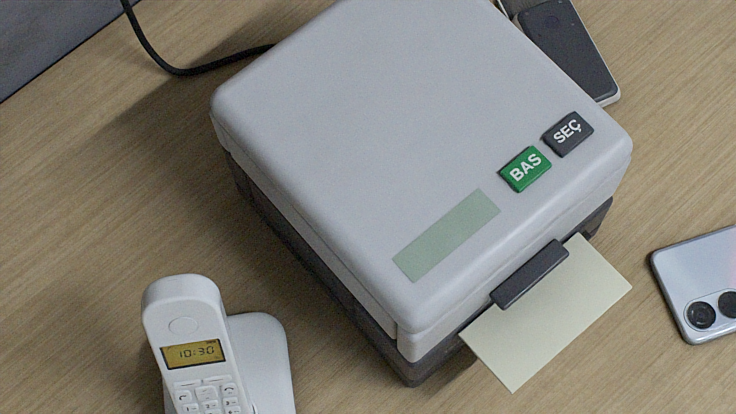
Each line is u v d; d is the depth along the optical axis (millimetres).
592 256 711
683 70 848
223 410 686
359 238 623
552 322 695
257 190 725
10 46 826
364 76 664
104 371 764
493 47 670
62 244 801
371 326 705
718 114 833
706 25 864
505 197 631
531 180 631
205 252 797
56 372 764
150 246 799
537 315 697
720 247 782
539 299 701
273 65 668
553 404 749
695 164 817
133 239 802
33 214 811
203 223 806
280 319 776
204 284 612
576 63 832
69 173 823
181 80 853
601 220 755
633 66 850
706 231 796
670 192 809
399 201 632
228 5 879
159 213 809
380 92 660
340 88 661
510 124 650
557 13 849
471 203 630
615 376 756
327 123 652
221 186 817
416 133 648
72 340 773
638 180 813
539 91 658
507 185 634
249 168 694
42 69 876
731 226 789
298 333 772
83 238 803
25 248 801
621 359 760
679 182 812
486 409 749
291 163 642
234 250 797
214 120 686
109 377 762
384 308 624
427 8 682
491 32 674
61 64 860
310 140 648
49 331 776
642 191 809
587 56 834
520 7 868
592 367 759
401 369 719
